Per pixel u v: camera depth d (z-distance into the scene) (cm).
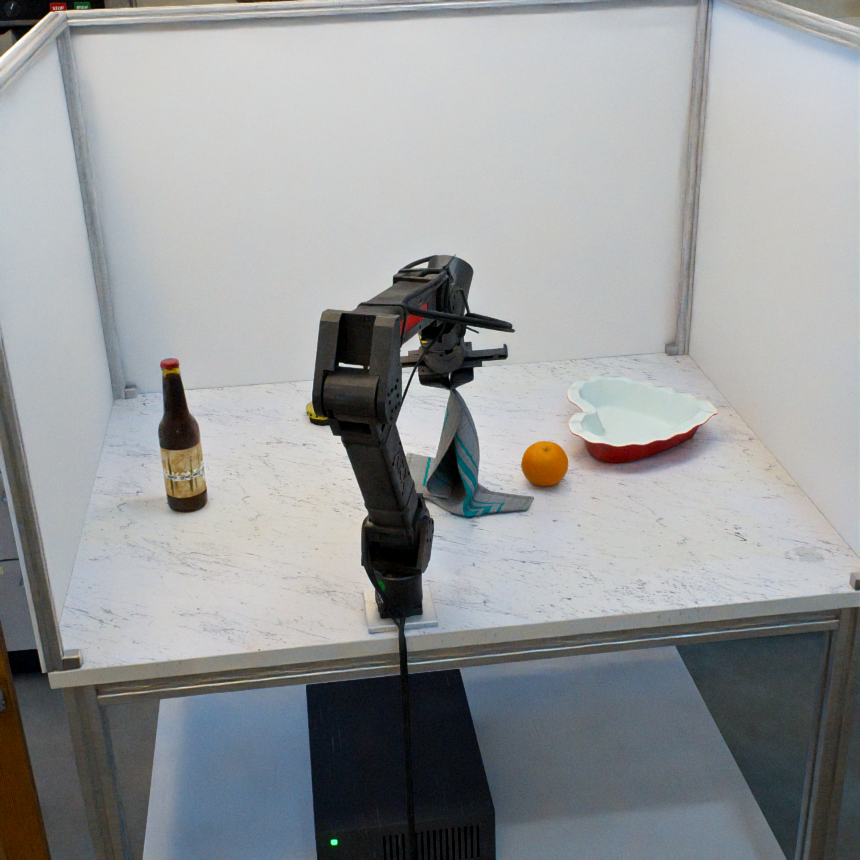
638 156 216.6
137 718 273.9
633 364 229.0
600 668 247.3
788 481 187.2
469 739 212.4
